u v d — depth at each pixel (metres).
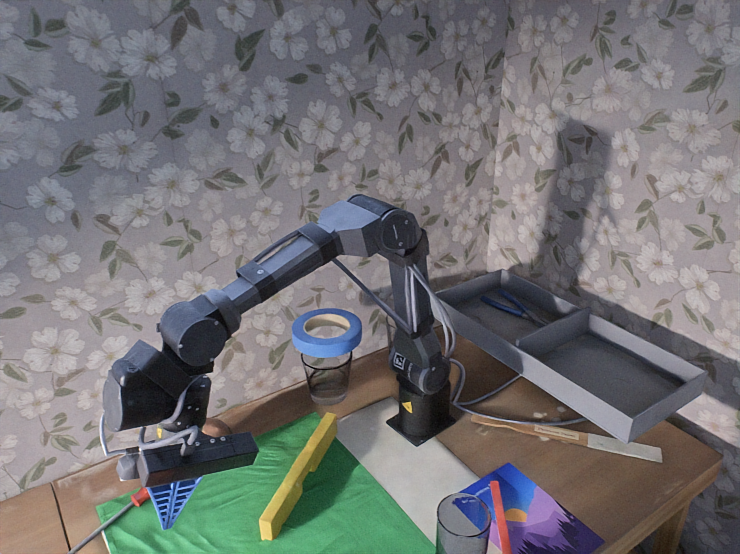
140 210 0.874
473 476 0.913
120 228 0.867
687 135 0.910
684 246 0.962
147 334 0.954
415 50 1.042
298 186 1.010
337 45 0.954
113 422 0.629
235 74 0.878
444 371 0.940
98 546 0.810
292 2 0.886
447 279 1.313
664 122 0.935
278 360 1.127
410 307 0.834
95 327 0.901
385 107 1.050
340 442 0.980
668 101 0.920
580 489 0.888
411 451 0.962
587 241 1.118
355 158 1.055
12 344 0.842
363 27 0.968
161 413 0.642
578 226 1.126
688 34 0.870
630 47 0.948
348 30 0.955
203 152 0.895
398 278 0.854
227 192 0.941
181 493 0.723
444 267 1.293
